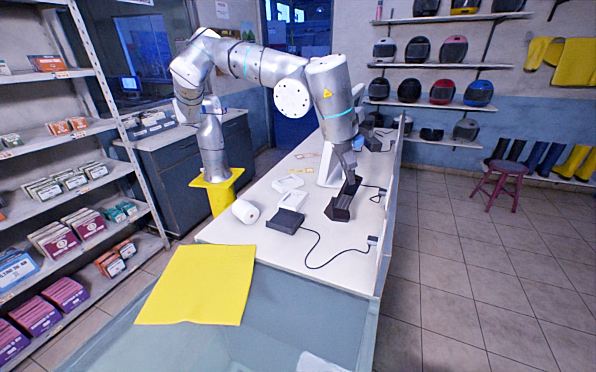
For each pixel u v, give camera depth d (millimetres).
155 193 1875
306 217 893
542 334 1391
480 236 2108
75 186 1359
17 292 1190
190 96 883
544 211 2407
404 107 2983
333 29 2887
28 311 1344
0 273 1146
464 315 1496
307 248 755
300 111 603
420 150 3146
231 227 850
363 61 2922
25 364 1299
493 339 1372
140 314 572
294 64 669
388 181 1120
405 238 2101
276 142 4283
